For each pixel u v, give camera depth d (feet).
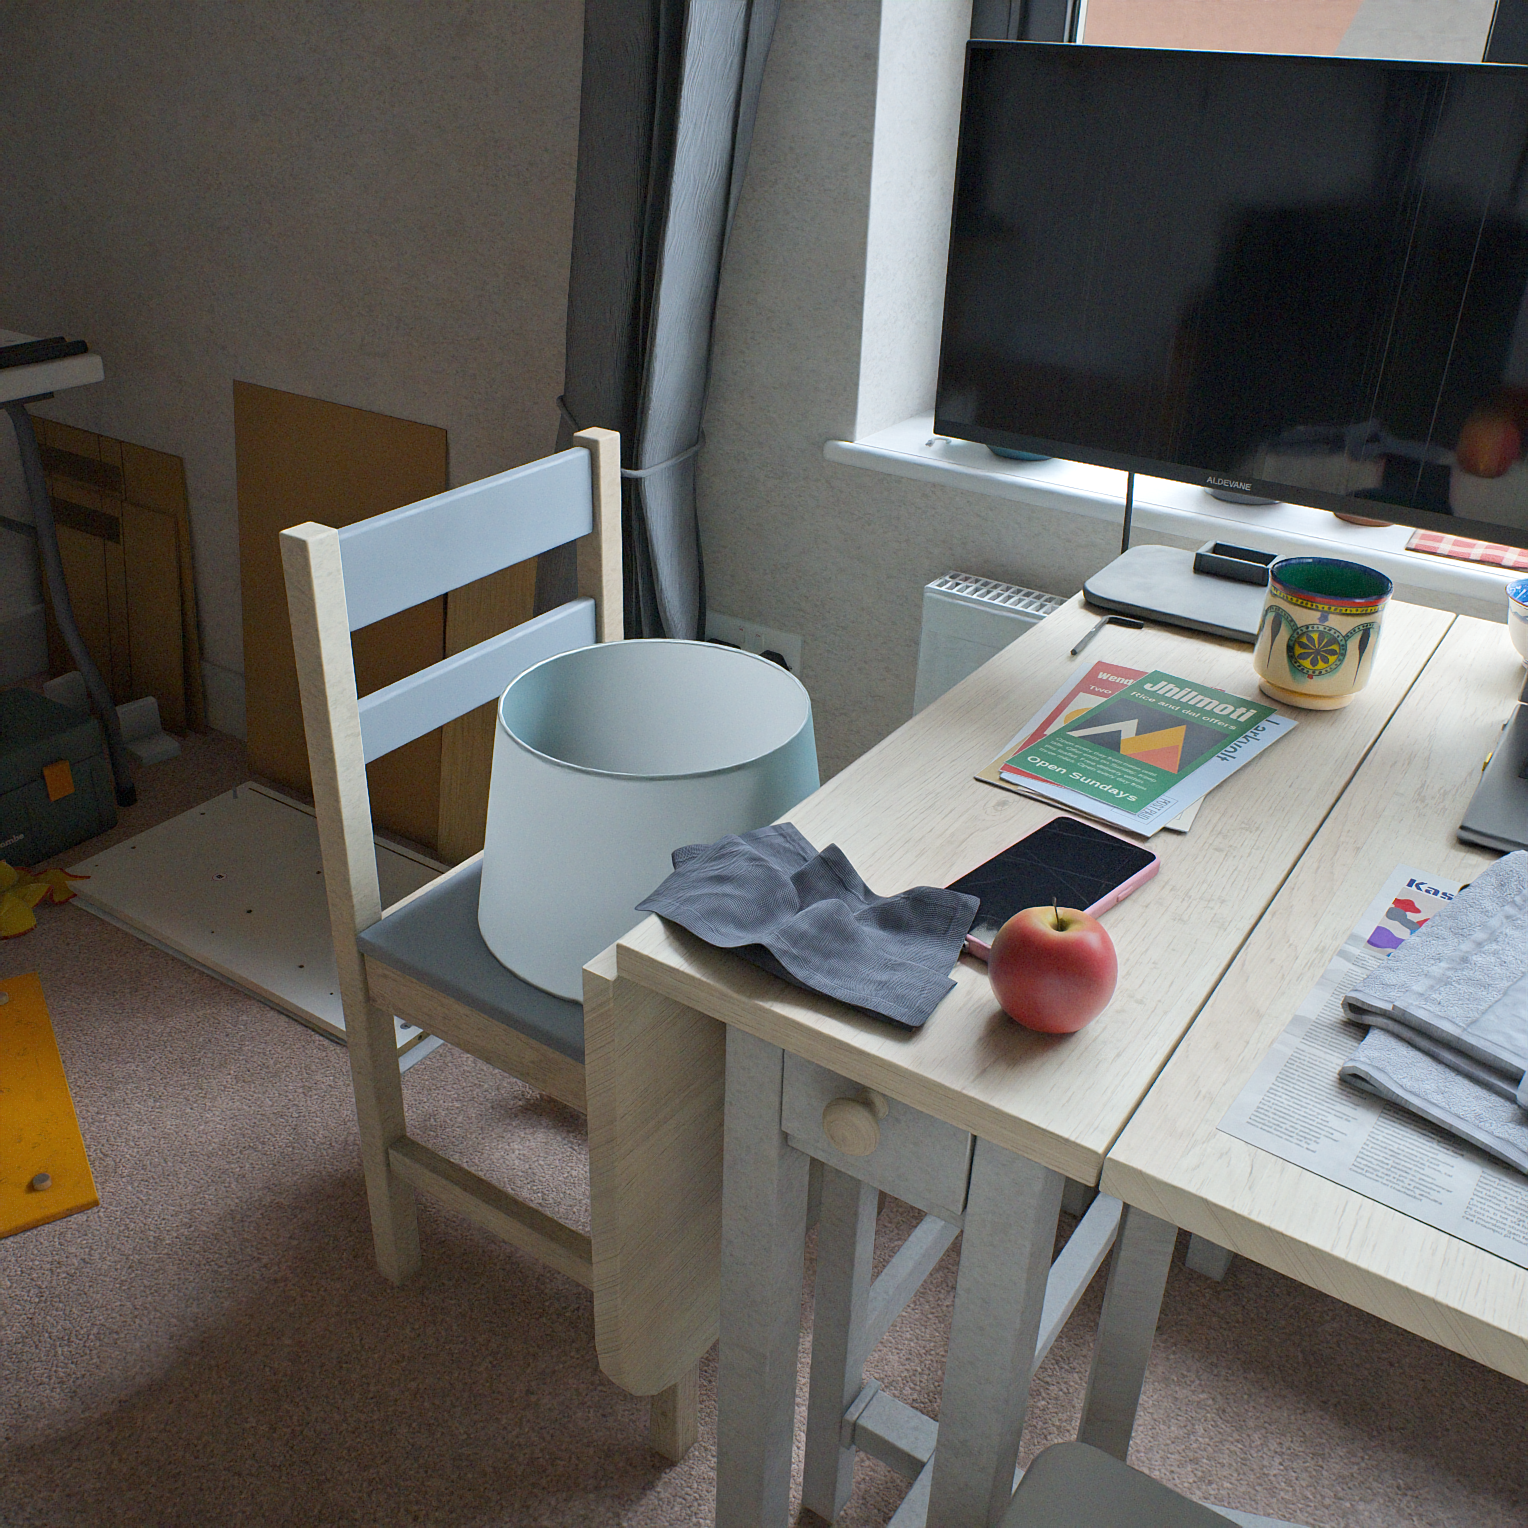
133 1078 5.908
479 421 6.525
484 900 4.255
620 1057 2.763
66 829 7.355
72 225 7.633
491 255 6.119
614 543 4.820
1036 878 2.761
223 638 8.304
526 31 5.597
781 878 2.687
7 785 7.011
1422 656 3.820
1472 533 3.586
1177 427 3.893
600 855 3.855
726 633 6.149
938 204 5.483
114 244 7.498
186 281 7.290
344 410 6.980
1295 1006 2.490
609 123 5.043
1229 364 3.755
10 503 8.818
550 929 3.995
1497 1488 4.430
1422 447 3.573
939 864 2.863
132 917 6.790
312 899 6.954
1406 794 3.160
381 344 6.687
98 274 7.668
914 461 5.298
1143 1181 2.138
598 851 3.853
